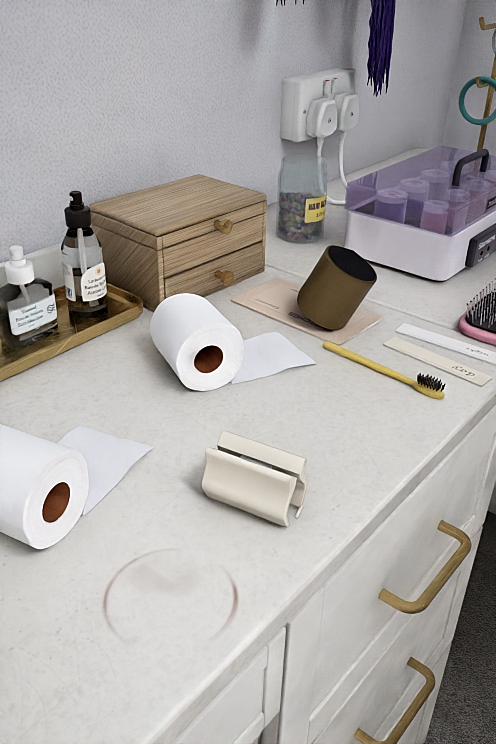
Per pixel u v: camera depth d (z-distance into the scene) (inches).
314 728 23.09
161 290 29.42
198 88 34.98
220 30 34.73
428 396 25.18
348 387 25.58
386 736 32.59
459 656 50.73
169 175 35.56
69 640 16.28
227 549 18.77
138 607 17.11
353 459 22.08
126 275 30.58
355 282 27.28
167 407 24.30
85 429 23.03
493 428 27.41
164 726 14.63
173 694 15.18
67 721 14.62
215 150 37.52
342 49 43.07
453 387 25.71
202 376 24.75
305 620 18.85
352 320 29.75
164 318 25.14
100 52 29.88
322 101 40.38
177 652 16.07
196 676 15.56
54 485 18.00
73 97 29.64
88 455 21.84
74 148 30.58
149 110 33.06
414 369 26.72
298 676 20.03
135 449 22.15
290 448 22.49
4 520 17.56
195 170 36.88
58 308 30.13
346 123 42.12
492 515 63.16
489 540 60.54
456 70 55.38
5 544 18.78
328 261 27.48
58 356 27.06
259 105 38.97
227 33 35.17
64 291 31.04
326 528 19.50
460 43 54.38
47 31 27.67
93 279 28.53
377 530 21.02
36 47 27.55
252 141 39.60
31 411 23.96
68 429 23.13
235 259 32.13
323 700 23.08
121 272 30.75
